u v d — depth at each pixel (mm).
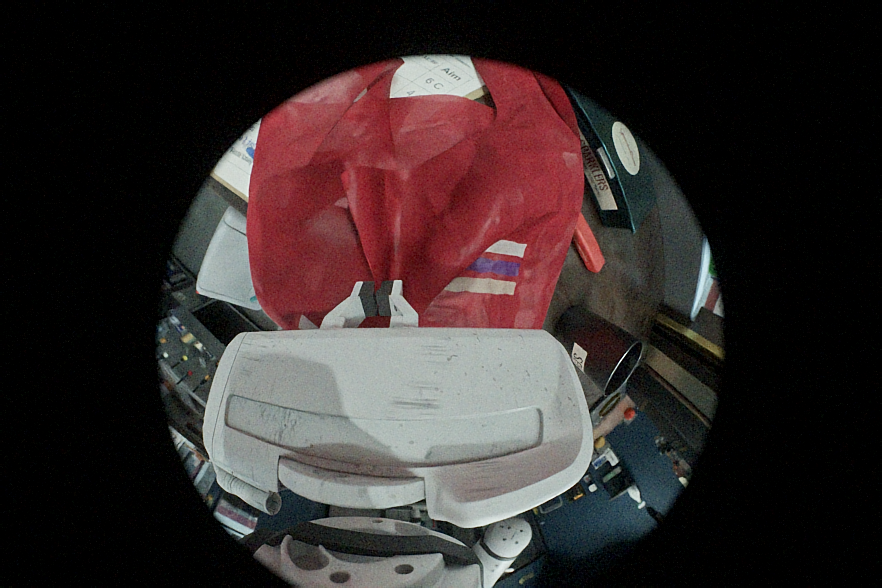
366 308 102
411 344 67
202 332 413
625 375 128
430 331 73
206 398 350
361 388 55
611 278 168
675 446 128
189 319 343
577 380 61
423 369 62
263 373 50
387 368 61
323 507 720
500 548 184
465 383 61
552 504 1440
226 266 220
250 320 992
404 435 51
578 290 173
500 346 71
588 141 54
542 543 1102
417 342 68
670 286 168
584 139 55
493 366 66
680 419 126
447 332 73
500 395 59
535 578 630
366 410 52
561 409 55
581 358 151
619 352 104
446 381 61
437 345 68
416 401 56
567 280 165
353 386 55
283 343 60
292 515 343
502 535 206
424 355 65
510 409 57
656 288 187
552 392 61
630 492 655
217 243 157
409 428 52
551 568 721
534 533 1311
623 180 61
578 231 118
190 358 327
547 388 62
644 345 278
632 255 149
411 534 51
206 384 374
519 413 58
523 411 59
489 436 53
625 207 79
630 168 51
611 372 109
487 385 61
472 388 60
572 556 681
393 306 95
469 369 64
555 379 64
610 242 140
